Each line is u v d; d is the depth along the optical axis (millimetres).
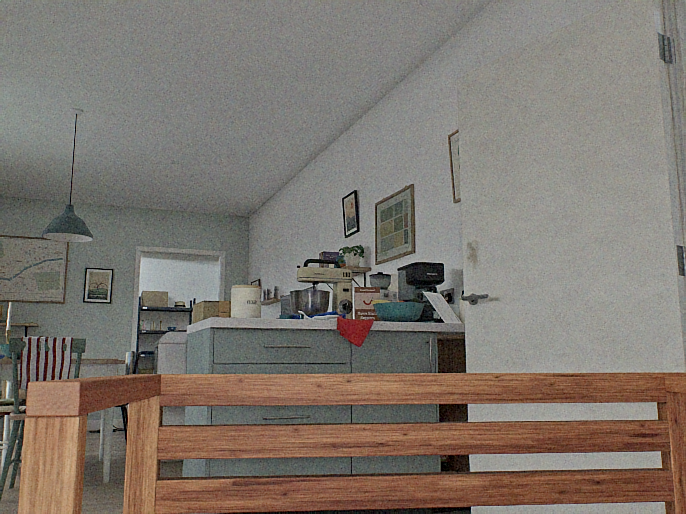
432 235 3771
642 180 2225
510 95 2735
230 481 1489
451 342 3461
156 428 1492
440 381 1576
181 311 10894
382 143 4511
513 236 2649
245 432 1511
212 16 3478
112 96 4515
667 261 2128
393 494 1521
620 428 1602
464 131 2932
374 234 4546
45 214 7318
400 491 1524
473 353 2761
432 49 3849
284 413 2646
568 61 2516
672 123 2236
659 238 2157
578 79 2472
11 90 4413
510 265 2647
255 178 6519
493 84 2818
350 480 1517
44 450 877
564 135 2498
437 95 3815
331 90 4424
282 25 3572
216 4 3362
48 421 884
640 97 2260
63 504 869
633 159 2259
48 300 7181
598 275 2324
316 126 5094
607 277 2295
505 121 2743
